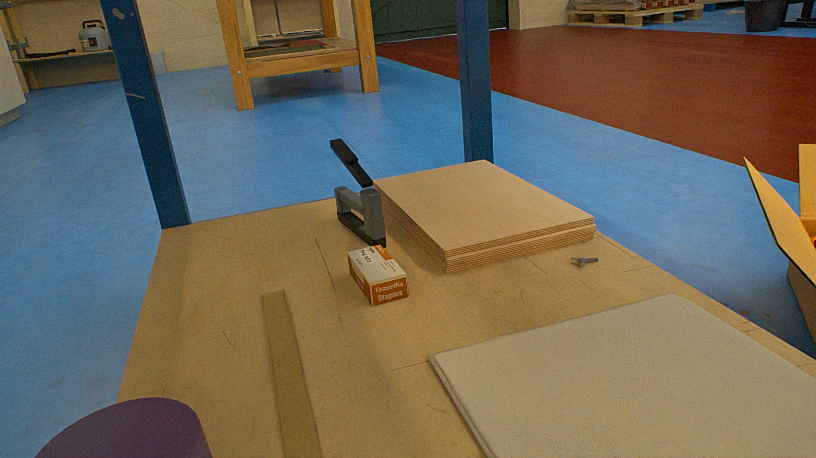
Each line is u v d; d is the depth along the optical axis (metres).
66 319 1.147
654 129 2.072
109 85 5.140
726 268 1.095
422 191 1.056
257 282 0.854
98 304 1.195
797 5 6.300
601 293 0.735
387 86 3.593
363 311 0.748
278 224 1.070
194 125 2.966
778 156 1.671
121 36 0.979
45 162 2.482
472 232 0.861
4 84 3.511
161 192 1.082
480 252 0.824
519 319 0.697
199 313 0.783
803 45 3.592
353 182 1.813
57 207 1.855
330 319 0.737
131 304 1.181
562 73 3.438
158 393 0.626
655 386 0.555
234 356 0.679
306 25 6.019
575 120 2.308
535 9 6.665
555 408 0.539
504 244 0.840
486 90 1.198
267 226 1.065
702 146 1.829
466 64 1.172
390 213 1.064
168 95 4.146
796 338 0.877
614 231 1.296
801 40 3.801
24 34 5.350
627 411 0.527
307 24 6.019
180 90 4.349
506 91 3.052
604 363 0.594
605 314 0.679
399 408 0.568
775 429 0.491
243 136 2.605
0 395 0.929
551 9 6.720
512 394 0.563
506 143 2.079
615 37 4.996
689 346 0.607
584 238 0.882
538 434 0.511
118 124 3.204
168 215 1.099
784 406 0.514
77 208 1.825
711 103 2.366
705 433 0.494
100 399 0.895
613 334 0.641
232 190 1.852
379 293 0.752
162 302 0.823
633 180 1.595
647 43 4.402
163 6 5.594
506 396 0.561
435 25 6.757
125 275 1.317
